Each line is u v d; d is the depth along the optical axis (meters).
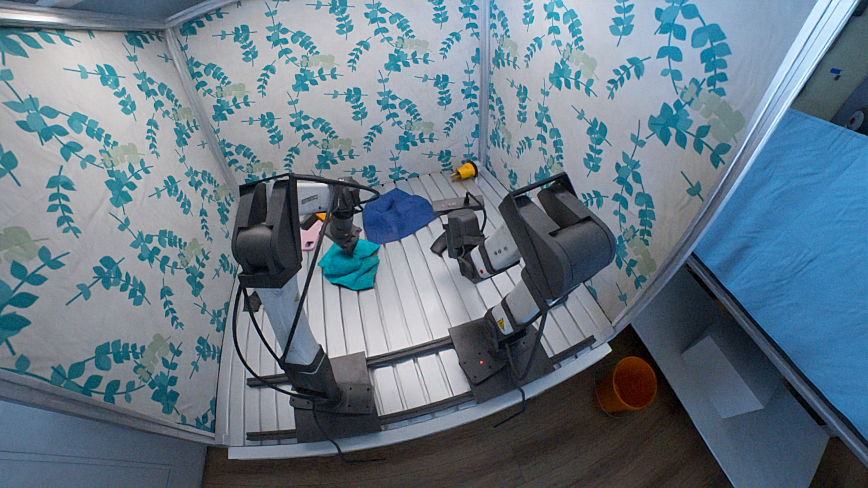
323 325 0.659
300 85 0.735
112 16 0.234
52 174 0.182
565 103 0.566
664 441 0.780
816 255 0.264
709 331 0.792
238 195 0.895
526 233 0.265
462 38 0.768
